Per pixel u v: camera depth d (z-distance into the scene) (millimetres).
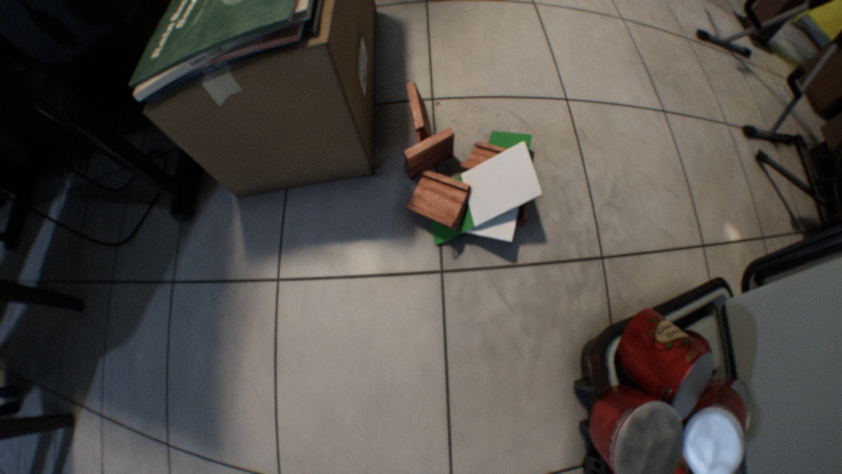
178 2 287
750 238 472
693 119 560
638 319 326
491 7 650
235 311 470
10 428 238
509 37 618
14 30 234
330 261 490
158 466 382
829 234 196
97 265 504
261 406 426
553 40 617
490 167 456
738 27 706
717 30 680
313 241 500
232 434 411
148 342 452
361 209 513
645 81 588
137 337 455
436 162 519
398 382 437
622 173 520
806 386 205
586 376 402
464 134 546
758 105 589
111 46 378
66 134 520
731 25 704
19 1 206
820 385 188
